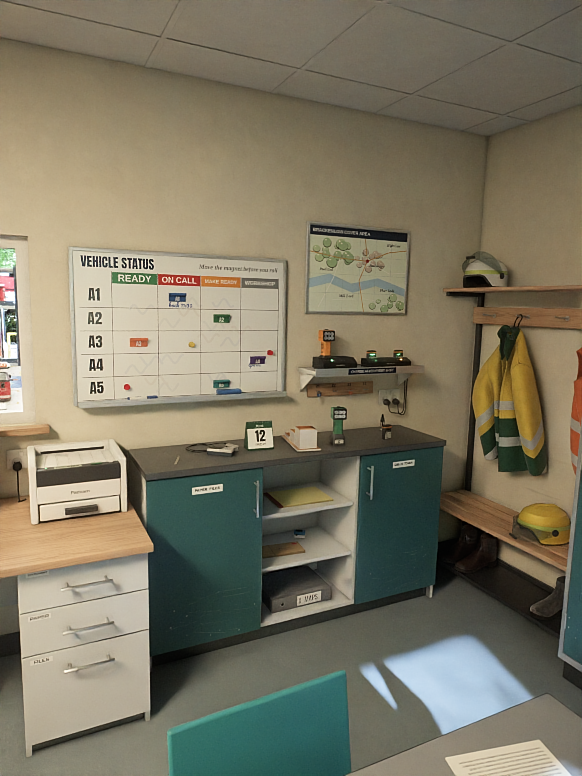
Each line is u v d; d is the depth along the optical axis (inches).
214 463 94.13
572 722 45.66
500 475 129.37
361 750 78.34
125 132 94.36
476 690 91.15
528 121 117.05
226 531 95.68
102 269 95.21
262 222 107.28
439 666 97.06
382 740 80.22
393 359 119.64
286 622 106.09
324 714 46.39
